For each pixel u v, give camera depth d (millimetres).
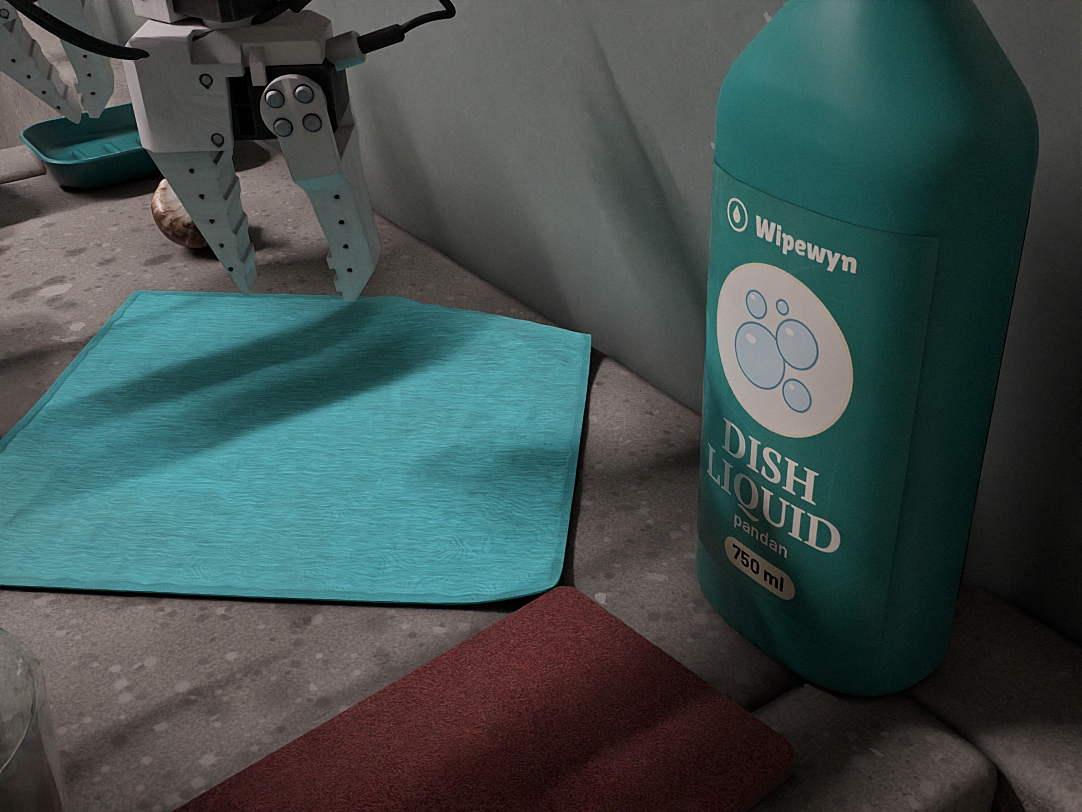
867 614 350
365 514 453
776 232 318
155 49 398
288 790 335
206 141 414
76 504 462
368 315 579
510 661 376
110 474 479
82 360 557
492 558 429
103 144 794
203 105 408
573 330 586
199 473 478
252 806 331
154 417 514
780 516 355
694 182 479
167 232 646
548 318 602
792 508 349
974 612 403
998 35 350
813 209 305
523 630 388
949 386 313
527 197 582
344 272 451
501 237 614
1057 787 343
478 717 357
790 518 352
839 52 292
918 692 376
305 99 401
